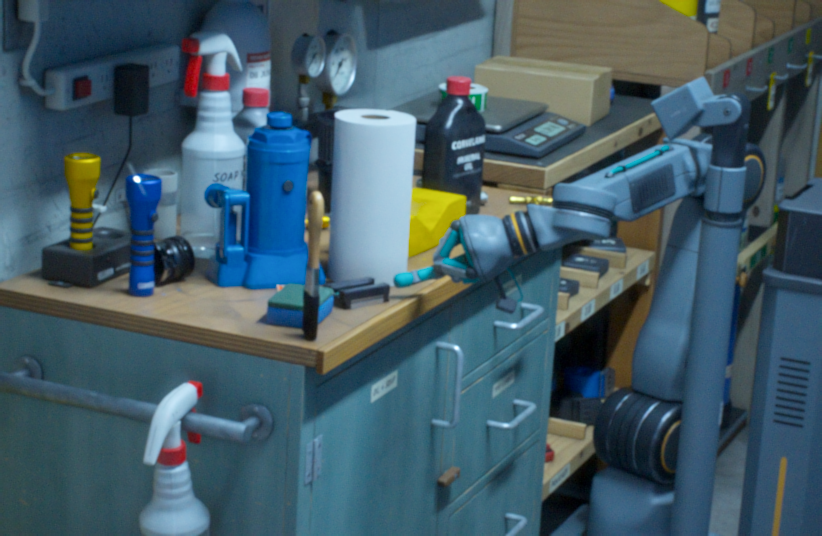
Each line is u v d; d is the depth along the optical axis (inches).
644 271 159.42
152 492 102.56
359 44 141.92
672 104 99.61
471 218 103.37
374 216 106.64
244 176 114.59
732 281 101.45
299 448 98.35
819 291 101.49
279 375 97.89
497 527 128.85
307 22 133.15
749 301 193.16
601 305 149.88
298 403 97.80
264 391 98.45
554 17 163.33
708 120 99.38
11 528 106.85
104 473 103.54
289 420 98.23
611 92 156.83
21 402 104.72
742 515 106.81
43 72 105.50
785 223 102.37
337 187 107.20
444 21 155.91
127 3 112.17
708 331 101.82
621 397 112.18
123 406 99.17
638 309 163.50
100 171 112.36
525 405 127.51
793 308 102.35
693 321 102.37
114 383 102.02
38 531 106.15
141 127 115.76
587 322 175.85
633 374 112.39
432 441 115.32
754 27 172.52
